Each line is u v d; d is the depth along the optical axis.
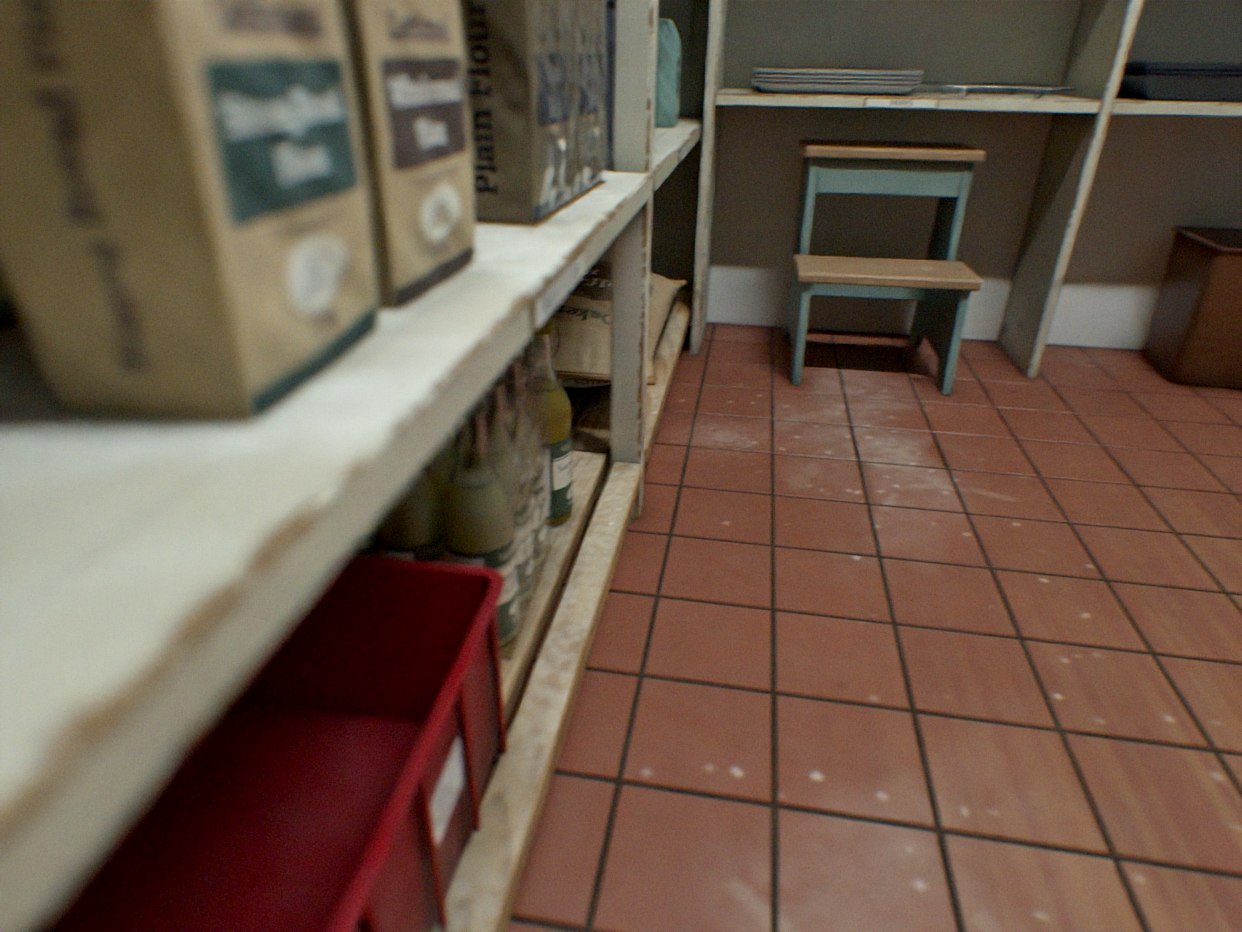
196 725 0.200
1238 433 1.490
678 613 0.991
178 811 0.605
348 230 0.358
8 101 0.252
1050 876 0.678
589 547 0.943
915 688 0.878
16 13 0.243
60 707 0.173
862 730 0.823
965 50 1.694
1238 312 1.611
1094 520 1.203
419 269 0.453
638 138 0.935
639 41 0.887
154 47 0.241
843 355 1.853
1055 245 1.637
